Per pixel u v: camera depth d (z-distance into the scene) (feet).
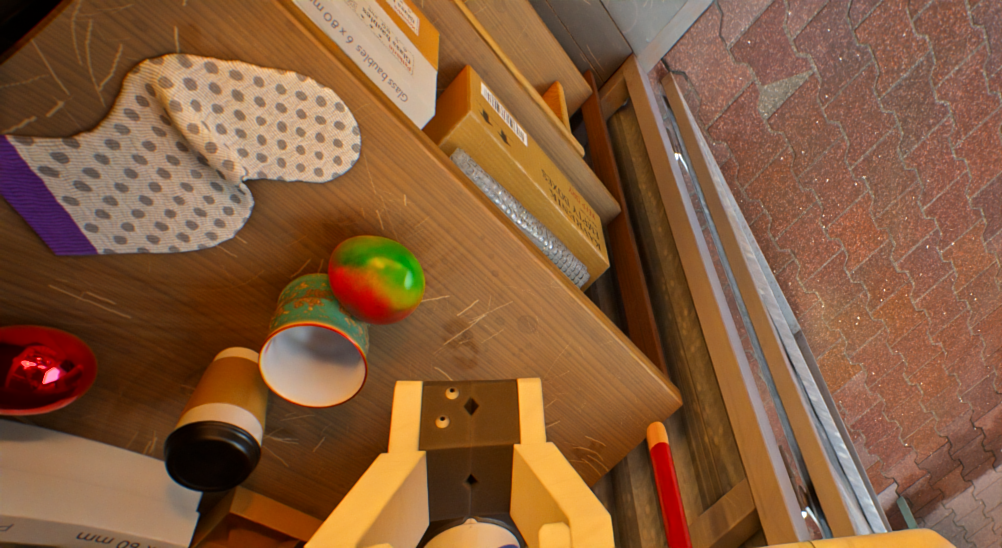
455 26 3.073
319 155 1.915
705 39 5.098
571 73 4.609
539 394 0.453
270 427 2.397
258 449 2.042
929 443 9.283
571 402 2.752
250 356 2.178
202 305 2.082
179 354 2.152
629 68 4.914
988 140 6.501
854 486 4.866
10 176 1.791
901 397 8.481
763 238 6.351
